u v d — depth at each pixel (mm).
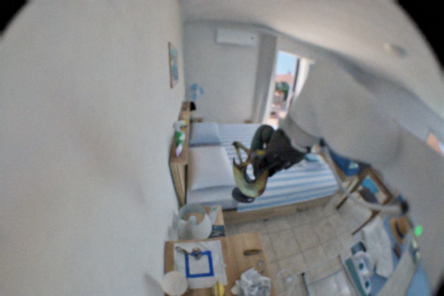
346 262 413
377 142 65
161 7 411
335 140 95
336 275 960
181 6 1022
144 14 267
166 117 864
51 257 75
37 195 76
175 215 906
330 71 96
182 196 1147
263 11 1069
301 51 2123
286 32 1719
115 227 243
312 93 130
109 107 233
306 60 2217
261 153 267
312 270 1083
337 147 96
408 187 54
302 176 1432
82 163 164
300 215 1632
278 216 1580
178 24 1180
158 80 620
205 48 2139
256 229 1525
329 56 2075
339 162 1445
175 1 729
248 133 2159
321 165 1572
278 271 1143
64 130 120
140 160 426
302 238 1390
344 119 79
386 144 66
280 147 228
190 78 2554
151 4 283
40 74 52
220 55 2270
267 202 1322
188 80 2578
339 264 1047
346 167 1402
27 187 62
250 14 1261
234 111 3188
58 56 66
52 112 92
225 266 513
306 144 190
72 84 115
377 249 385
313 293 889
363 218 1443
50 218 91
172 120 1112
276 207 1418
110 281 173
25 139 57
